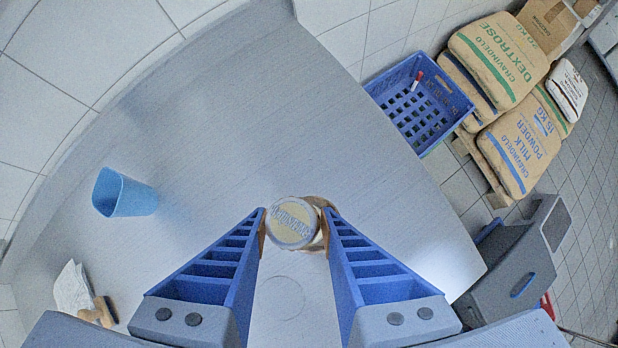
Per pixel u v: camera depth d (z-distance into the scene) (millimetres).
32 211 336
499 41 734
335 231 105
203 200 361
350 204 335
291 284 321
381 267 79
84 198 397
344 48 615
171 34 317
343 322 72
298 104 375
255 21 372
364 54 694
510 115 936
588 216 954
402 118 915
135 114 383
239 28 367
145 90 356
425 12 629
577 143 1072
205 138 382
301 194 345
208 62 395
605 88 1079
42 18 145
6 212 284
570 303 855
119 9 223
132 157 397
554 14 604
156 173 382
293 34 407
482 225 1102
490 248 810
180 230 356
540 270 617
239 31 373
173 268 345
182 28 320
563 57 935
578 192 1009
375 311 56
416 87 935
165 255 350
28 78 185
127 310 338
